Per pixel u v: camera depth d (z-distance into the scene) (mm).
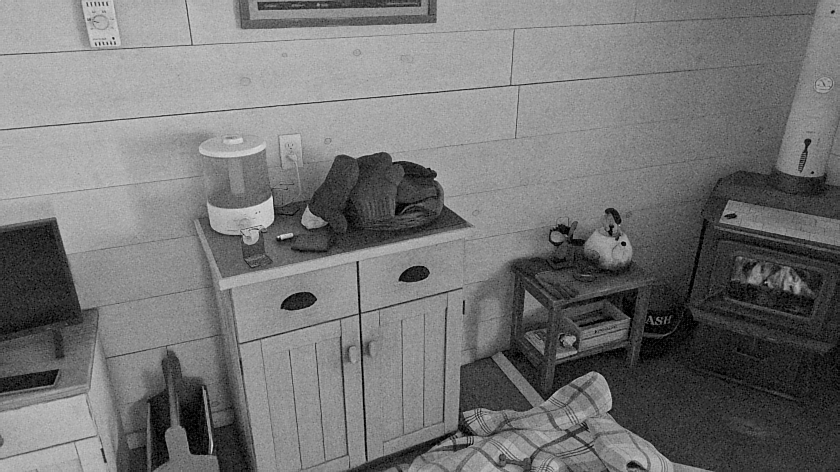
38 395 1596
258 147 1748
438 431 2164
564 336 2506
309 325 1757
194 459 1844
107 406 1923
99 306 1993
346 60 1978
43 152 1756
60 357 1739
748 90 2688
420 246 1806
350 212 1824
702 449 2207
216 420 2319
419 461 2011
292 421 1872
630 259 2479
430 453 2059
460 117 2212
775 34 2620
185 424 2208
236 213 1771
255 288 1637
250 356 1710
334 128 2052
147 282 2019
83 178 1822
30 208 1800
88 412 1670
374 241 1768
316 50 1930
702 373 2596
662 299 2639
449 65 2118
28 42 1640
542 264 2506
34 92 1690
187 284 2073
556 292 2301
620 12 2289
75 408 1651
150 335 2095
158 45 1758
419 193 1826
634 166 2615
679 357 2701
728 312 2444
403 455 2209
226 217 1777
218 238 1795
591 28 2270
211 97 1868
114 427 1983
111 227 1907
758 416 2363
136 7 1701
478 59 2150
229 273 1603
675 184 2748
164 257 2007
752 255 2286
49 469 1702
